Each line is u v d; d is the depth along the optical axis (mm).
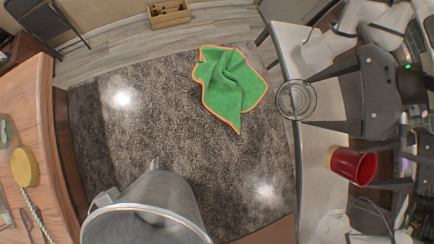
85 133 325
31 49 931
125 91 347
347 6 247
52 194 157
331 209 393
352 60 127
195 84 353
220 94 348
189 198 216
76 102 338
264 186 311
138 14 1334
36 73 190
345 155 201
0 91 182
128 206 133
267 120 341
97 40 1374
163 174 281
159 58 363
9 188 148
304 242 370
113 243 173
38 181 158
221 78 312
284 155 326
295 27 548
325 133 460
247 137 333
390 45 172
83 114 333
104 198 149
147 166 317
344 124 133
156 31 1397
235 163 322
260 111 345
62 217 153
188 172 317
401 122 59
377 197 435
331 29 348
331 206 399
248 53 373
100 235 158
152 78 354
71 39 1280
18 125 172
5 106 177
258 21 1463
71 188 259
